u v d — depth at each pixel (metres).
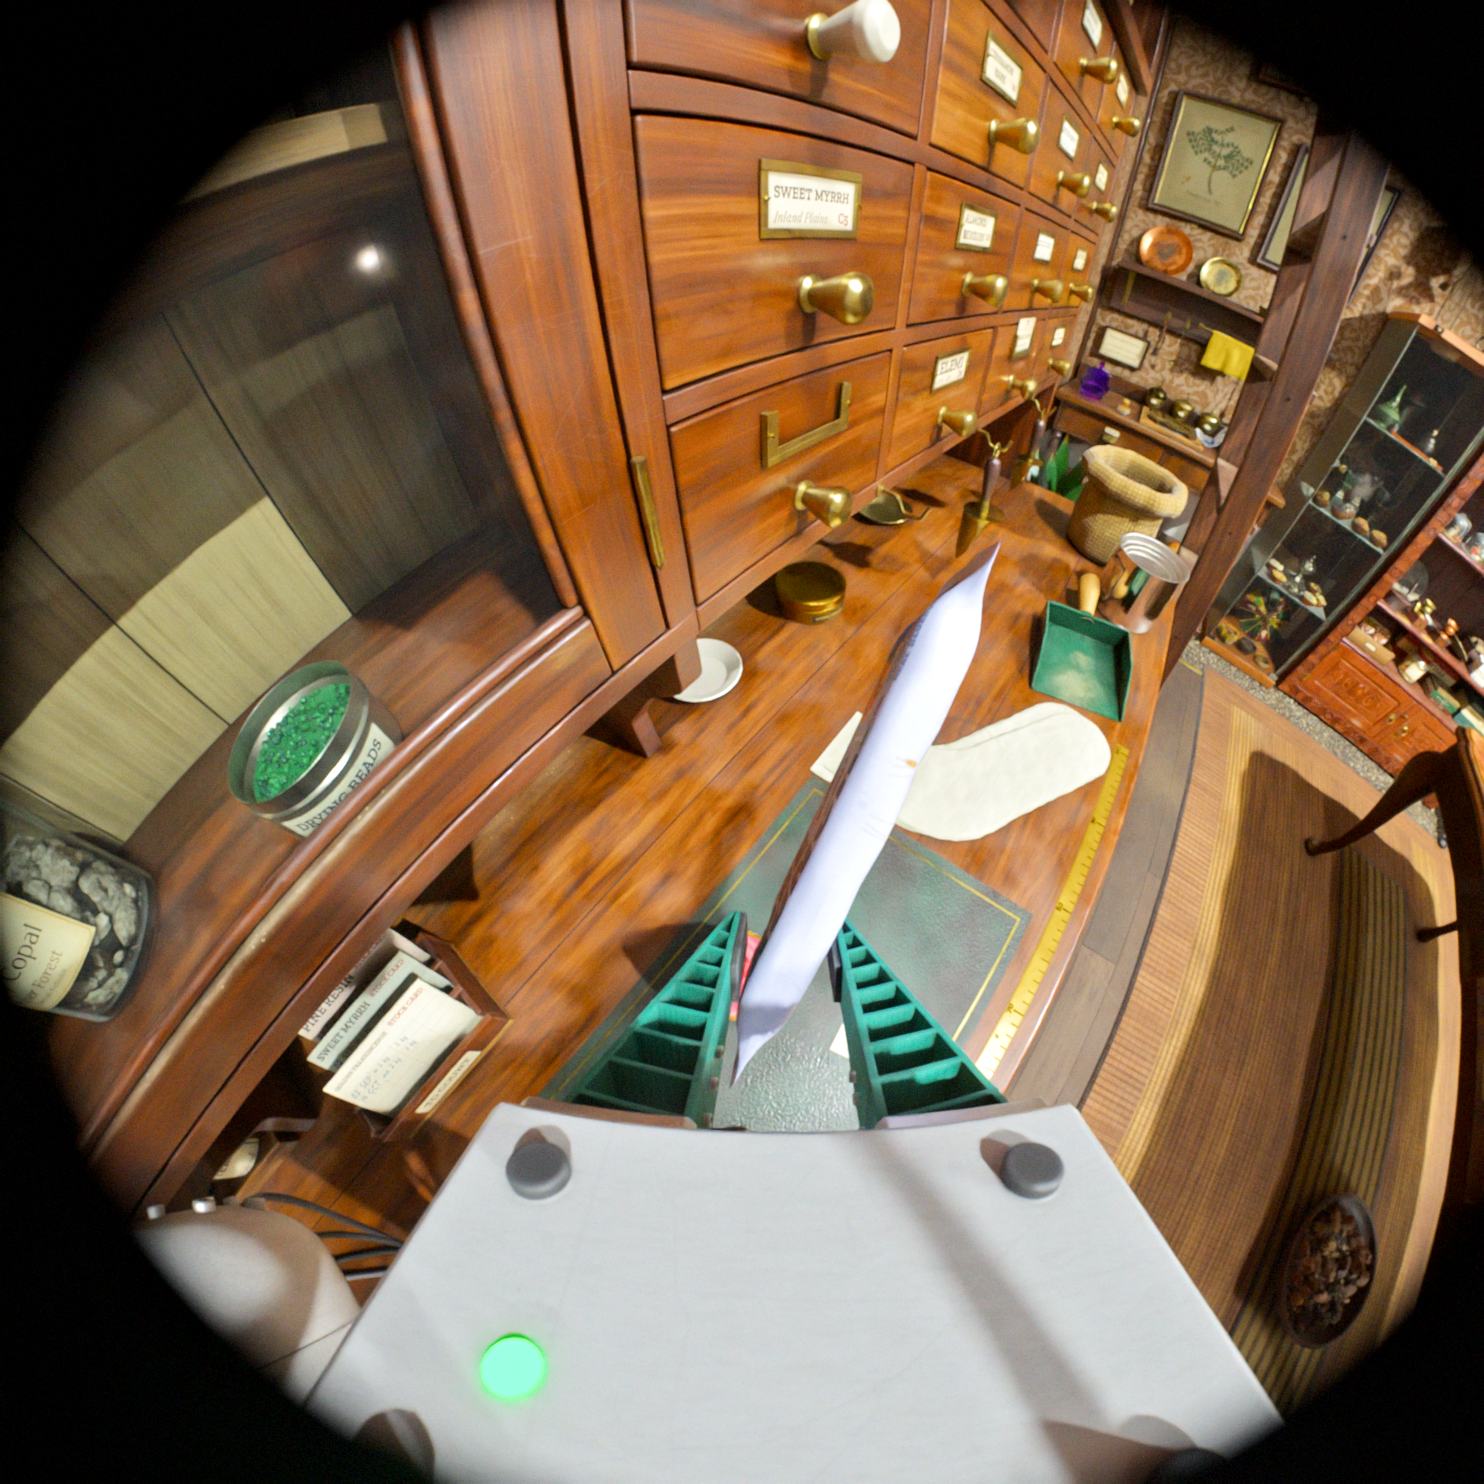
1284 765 1.545
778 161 0.112
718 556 0.239
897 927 0.372
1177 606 0.780
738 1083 0.305
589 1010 0.327
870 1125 0.069
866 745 0.115
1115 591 0.554
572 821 0.412
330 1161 0.225
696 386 0.163
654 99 0.072
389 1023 0.245
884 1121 0.060
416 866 0.169
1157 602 0.525
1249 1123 0.870
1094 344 1.582
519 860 0.389
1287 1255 0.593
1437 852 1.298
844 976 0.113
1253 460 0.525
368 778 0.139
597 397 0.134
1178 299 1.213
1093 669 0.531
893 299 0.217
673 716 0.477
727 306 0.148
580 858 0.394
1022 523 0.706
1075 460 2.040
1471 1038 0.423
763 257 0.142
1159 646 0.567
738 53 0.071
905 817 0.420
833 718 0.481
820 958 0.118
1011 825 0.423
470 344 0.094
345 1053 0.237
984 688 0.509
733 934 0.131
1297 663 1.668
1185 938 1.190
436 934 0.346
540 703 0.191
